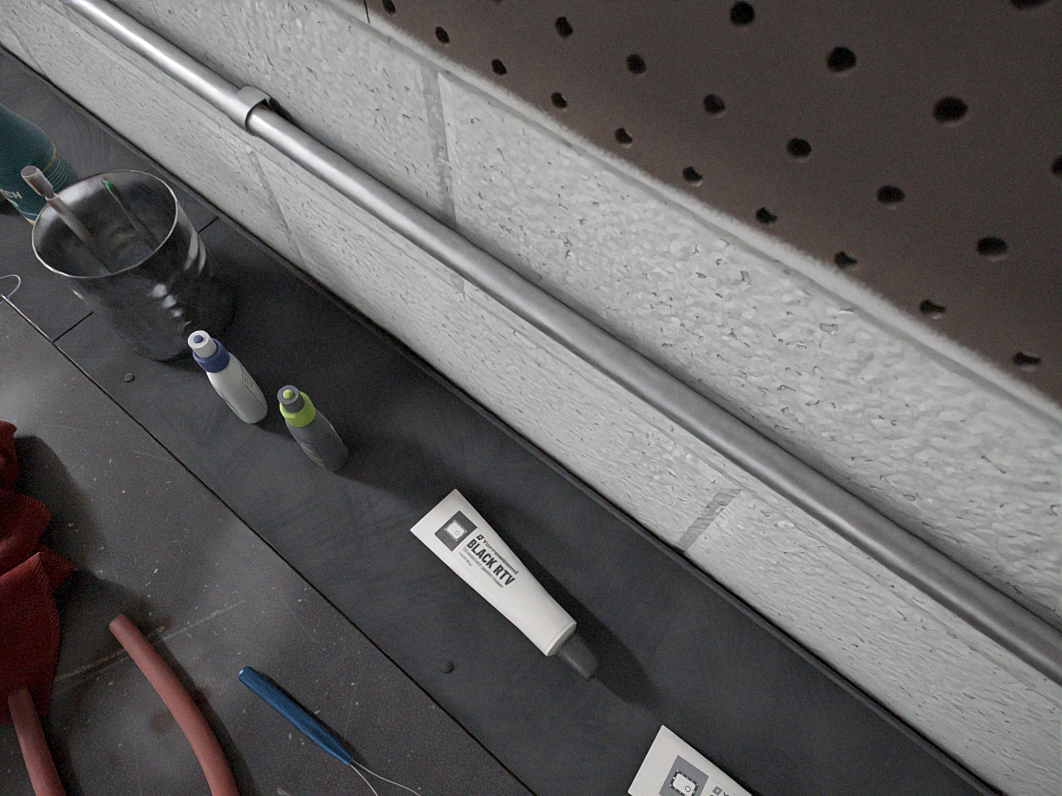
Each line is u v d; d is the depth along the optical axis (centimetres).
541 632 45.3
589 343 32.7
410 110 31.7
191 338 46.8
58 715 45.3
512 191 30.9
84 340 58.9
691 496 41.9
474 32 22.1
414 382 57.1
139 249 58.7
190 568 49.7
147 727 44.9
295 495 52.6
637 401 37.6
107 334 59.2
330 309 60.4
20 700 44.6
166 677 45.3
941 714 40.9
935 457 25.3
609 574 49.9
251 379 52.9
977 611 27.2
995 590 27.6
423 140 32.8
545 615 45.7
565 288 33.9
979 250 16.3
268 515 51.8
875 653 40.8
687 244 25.8
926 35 13.7
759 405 30.2
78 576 49.4
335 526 51.4
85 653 47.0
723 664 47.1
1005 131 14.0
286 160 45.8
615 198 26.6
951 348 18.8
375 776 43.7
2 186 54.8
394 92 31.5
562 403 44.7
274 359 58.1
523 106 23.1
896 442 26.1
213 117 49.0
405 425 55.3
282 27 33.9
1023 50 12.9
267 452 54.2
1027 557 25.9
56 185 56.6
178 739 44.6
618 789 43.7
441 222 37.6
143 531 50.9
